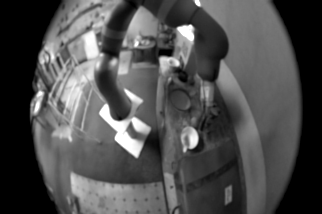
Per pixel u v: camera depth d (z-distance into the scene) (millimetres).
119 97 549
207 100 337
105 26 219
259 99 289
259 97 285
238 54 371
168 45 1862
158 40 1783
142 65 1996
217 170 288
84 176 736
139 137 1249
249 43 222
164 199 916
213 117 429
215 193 243
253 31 155
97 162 926
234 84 576
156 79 1853
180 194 280
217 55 223
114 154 1062
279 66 80
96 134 1107
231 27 301
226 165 300
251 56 250
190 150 467
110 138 1149
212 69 273
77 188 566
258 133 349
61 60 1065
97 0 925
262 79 220
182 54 709
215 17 397
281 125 112
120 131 629
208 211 206
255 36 158
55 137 676
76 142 911
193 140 465
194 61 665
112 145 1112
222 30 185
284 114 91
